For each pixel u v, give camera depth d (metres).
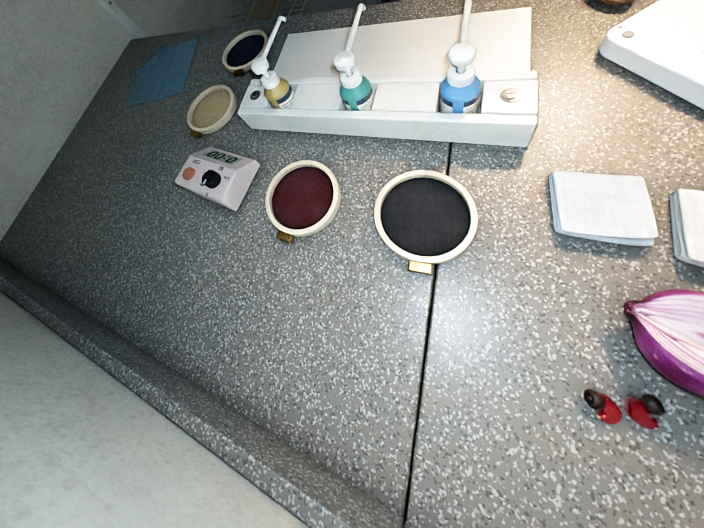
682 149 0.304
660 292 0.240
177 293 0.461
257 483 0.269
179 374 0.400
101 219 0.610
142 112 0.729
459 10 0.493
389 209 0.387
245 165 0.477
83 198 0.666
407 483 0.276
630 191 0.291
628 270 0.281
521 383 0.275
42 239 0.657
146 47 0.878
